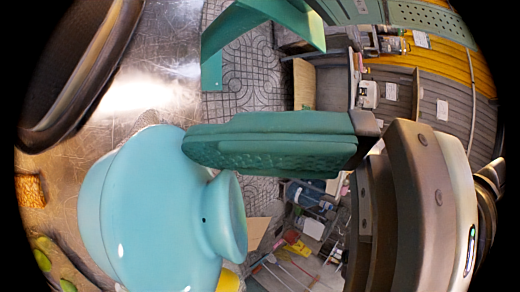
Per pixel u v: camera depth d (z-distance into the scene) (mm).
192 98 155
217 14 713
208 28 412
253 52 1079
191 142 53
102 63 59
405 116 911
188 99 152
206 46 508
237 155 58
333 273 1948
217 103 1022
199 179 71
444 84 395
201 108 168
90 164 80
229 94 1068
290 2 199
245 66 1079
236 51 970
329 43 908
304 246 2480
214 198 55
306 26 267
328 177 59
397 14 94
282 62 1357
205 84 895
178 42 115
